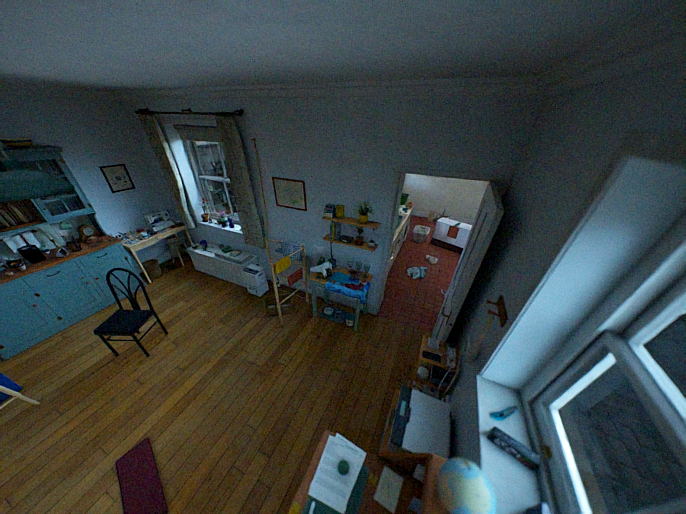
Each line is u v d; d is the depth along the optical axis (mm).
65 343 2862
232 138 2680
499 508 913
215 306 3464
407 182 6482
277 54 1133
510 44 907
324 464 1334
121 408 2246
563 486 886
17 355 2709
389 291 3843
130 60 1335
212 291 3756
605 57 882
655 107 654
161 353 2768
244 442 2032
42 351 2761
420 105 1921
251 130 2704
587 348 952
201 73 1709
